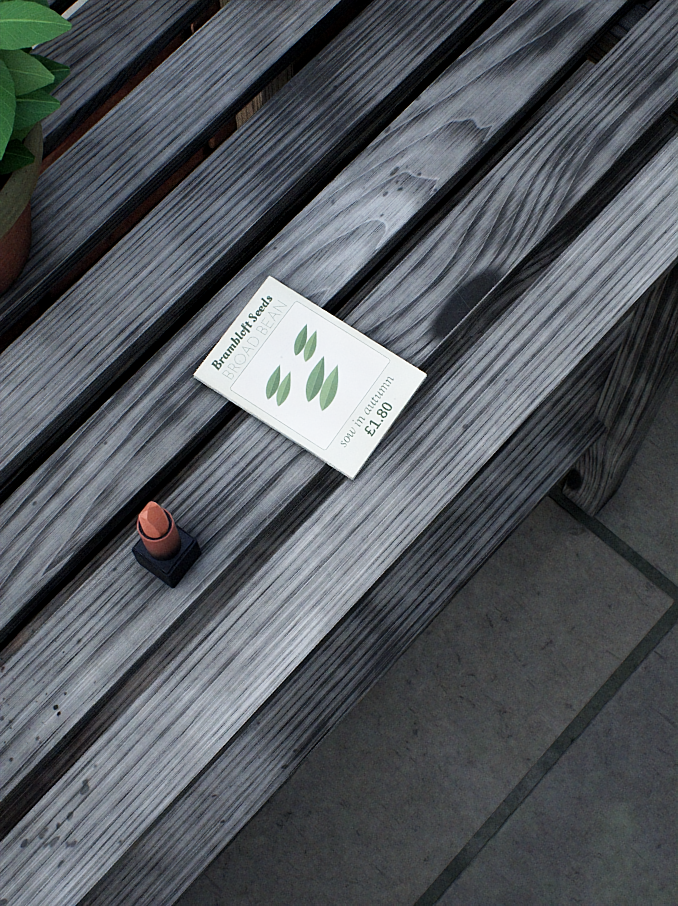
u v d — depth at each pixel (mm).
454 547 1405
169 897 1307
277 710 1358
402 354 880
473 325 1476
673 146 923
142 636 829
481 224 906
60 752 1348
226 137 1560
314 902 1536
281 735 1351
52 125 929
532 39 946
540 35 947
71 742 1350
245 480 856
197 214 909
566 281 895
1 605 834
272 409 865
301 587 837
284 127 928
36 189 915
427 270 897
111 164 920
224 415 882
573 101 933
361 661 1371
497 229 905
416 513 850
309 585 838
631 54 943
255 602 835
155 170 919
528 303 891
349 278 896
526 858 1549
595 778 1574
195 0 957
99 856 792
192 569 840
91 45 947
